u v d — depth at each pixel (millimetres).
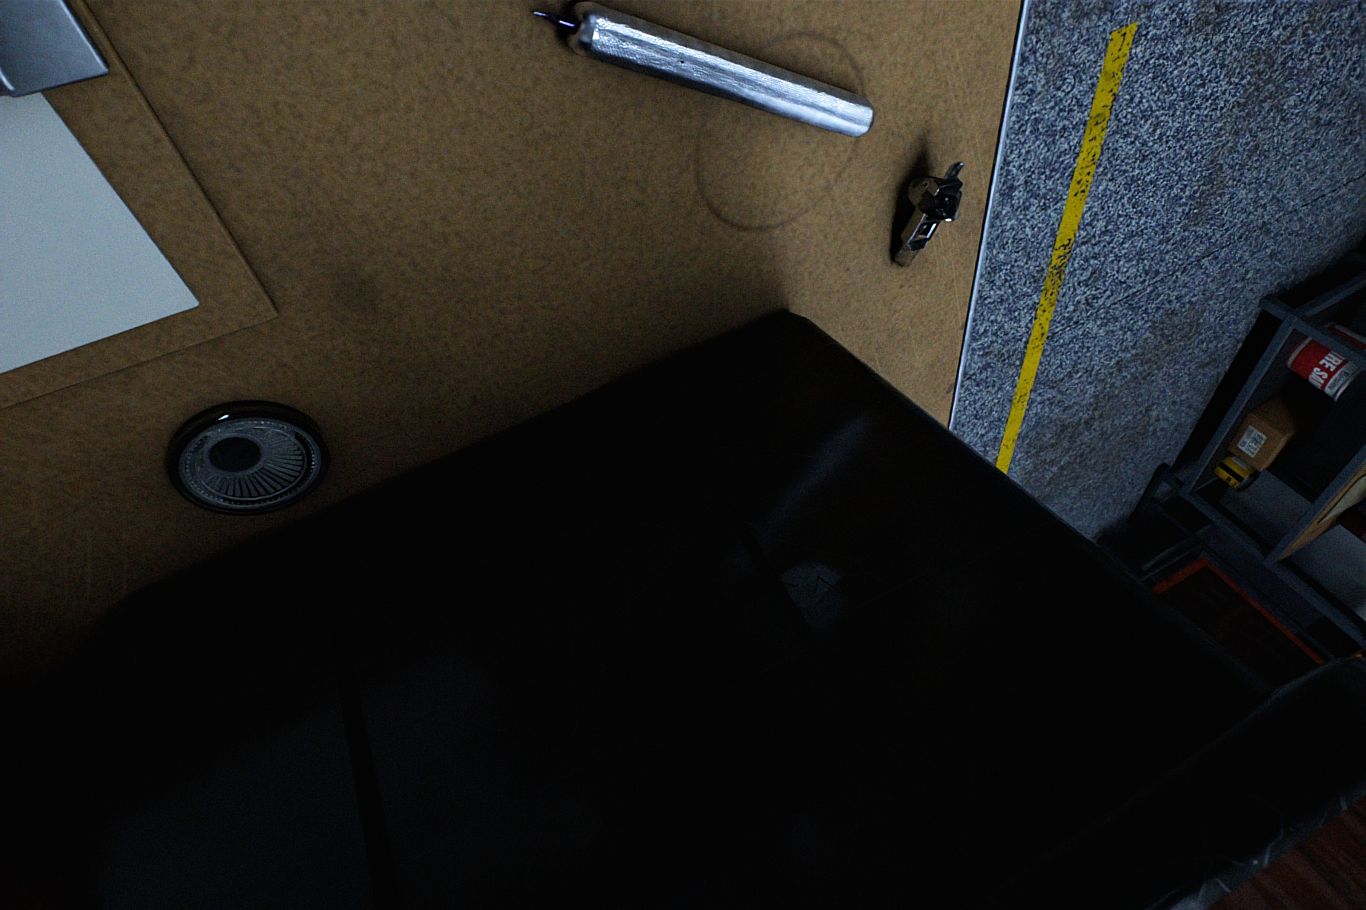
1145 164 1643
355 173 198
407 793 189
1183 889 136
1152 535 3707
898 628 189
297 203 197
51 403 202
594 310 264
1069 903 136
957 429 2067
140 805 198
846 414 255
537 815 180
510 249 233
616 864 169
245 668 215
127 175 172
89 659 266
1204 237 1973
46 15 146
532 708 199
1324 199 2135
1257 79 1620
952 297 353
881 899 156
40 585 238
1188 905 135
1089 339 2063
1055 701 169
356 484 268
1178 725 170
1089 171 1571
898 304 338
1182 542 3209
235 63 171
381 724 203
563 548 235
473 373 258
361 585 238
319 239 205
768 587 213
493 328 250
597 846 172
